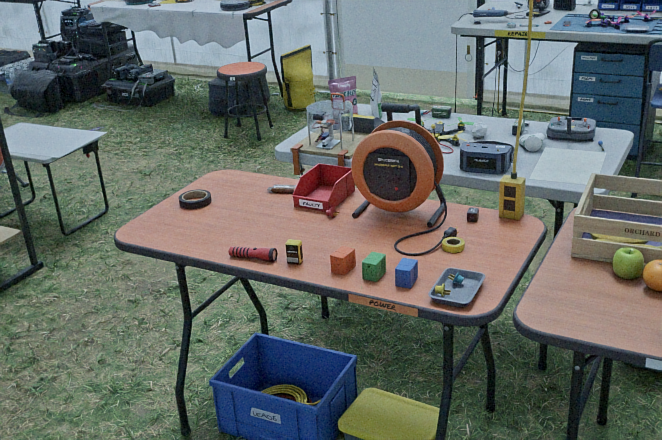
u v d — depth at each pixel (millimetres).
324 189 2642
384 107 2314
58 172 4979
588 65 4485
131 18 5835
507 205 2358
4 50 7090
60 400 2921
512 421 2654
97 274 3762
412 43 5701
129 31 6877
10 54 6930
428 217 2416
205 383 2958
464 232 2313
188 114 5828
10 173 3604
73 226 4255
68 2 6849
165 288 3605
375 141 2308
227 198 2634
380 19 5738
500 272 2096
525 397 2776
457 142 2932
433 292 1998
